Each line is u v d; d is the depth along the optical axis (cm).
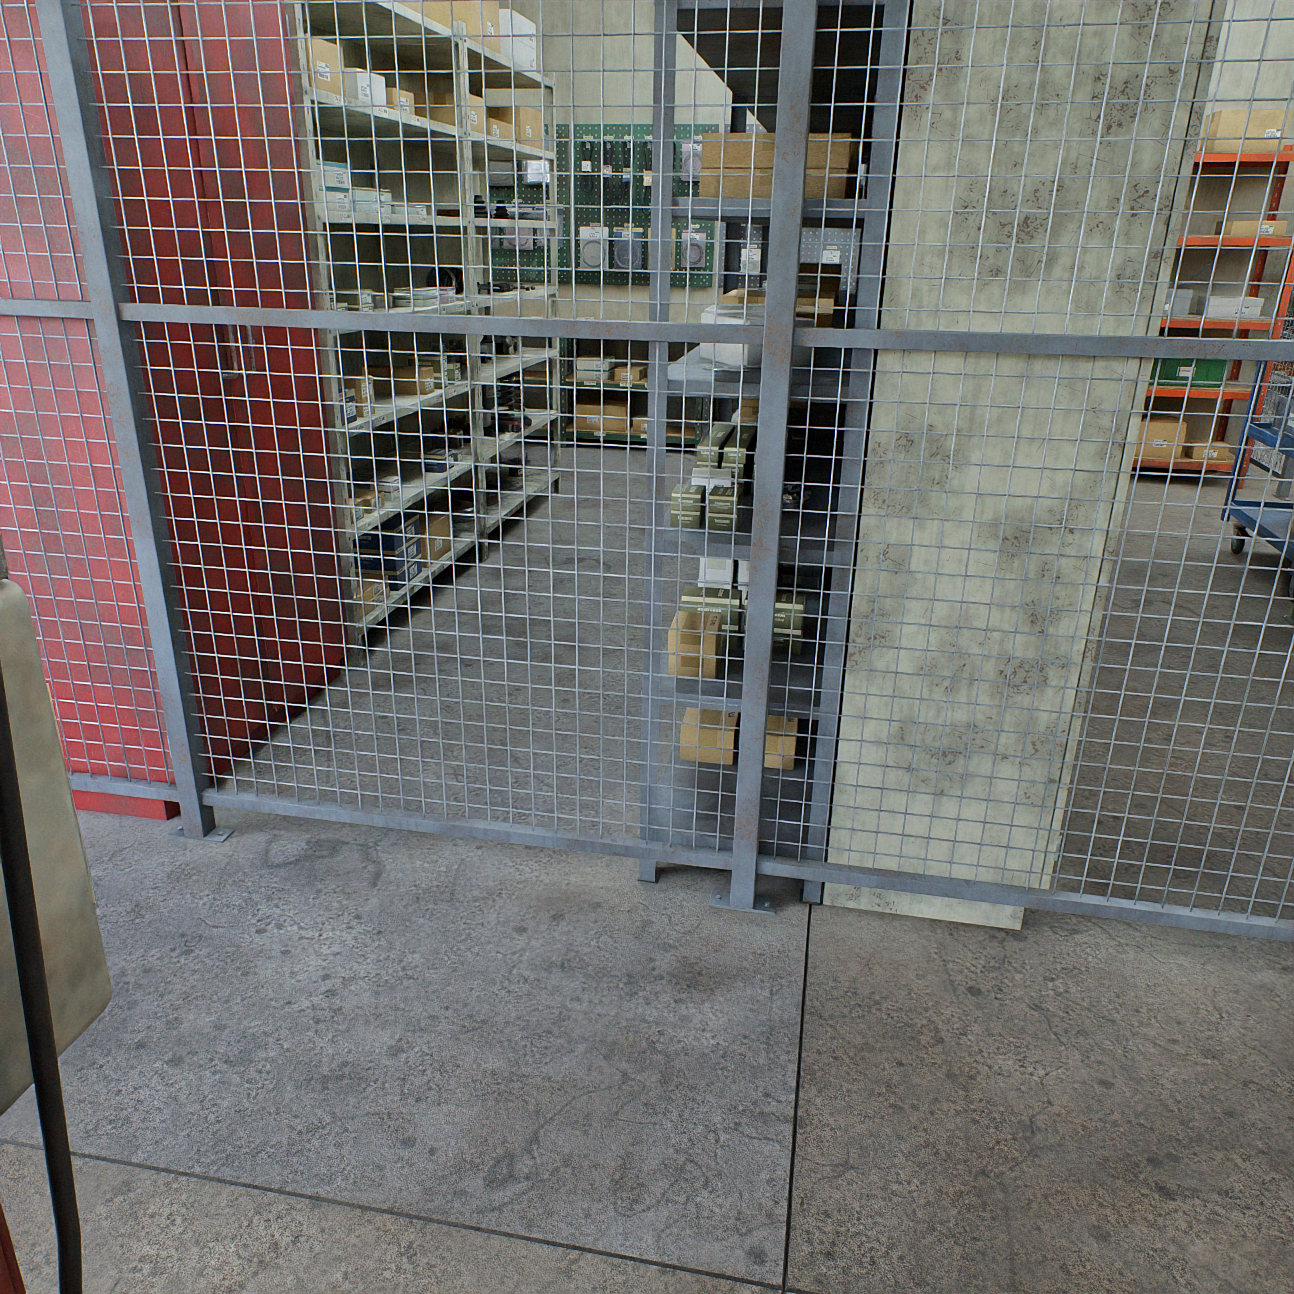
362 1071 174.7
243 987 193.5
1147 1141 164.3
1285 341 160.8
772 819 211.0
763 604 191.6
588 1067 176.3
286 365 273.6
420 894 221.0
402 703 309.3
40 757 77.1
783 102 161.0
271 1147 160.3
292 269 272.6
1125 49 155.2
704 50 201.1
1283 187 575.8
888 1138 163.6
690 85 616.8
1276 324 559.8
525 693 317.4
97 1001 85.9
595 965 200.6
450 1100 169.2
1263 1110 170.7
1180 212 158.4
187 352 232.4
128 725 238.4
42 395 211.4
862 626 195.7
